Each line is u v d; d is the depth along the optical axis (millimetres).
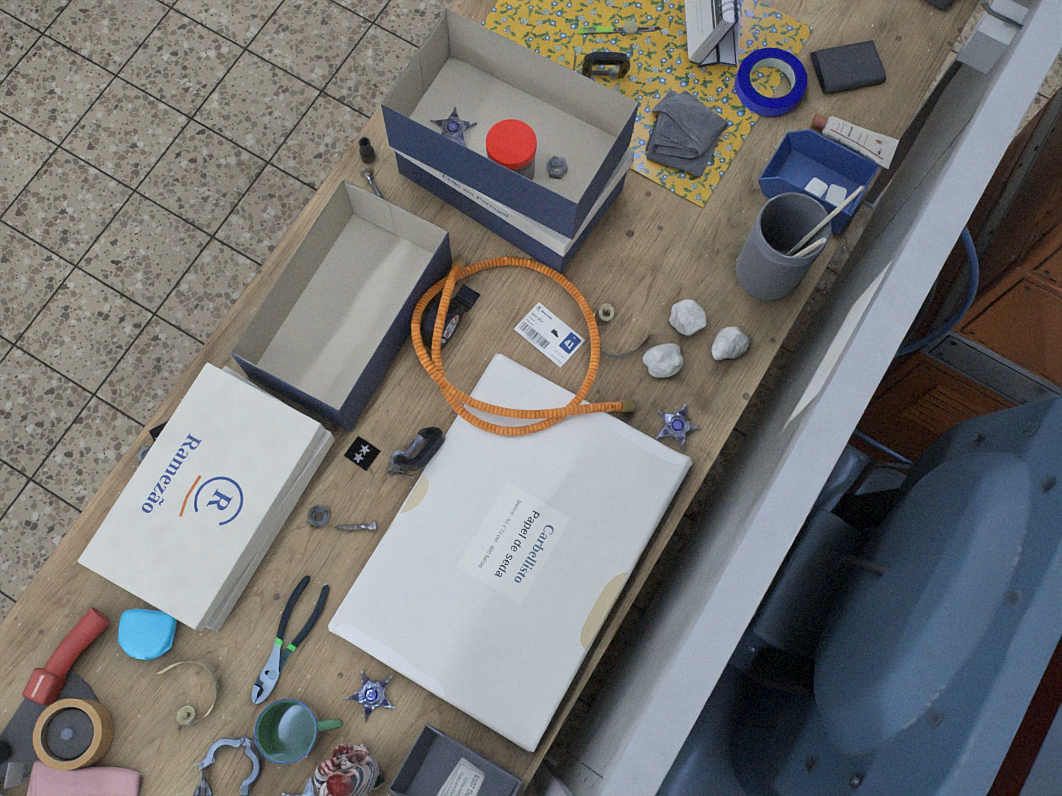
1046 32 1160
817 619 1374
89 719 1492
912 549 1159
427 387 1668
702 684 974
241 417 1531
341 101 2781
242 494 1500
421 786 1500
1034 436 1171
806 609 1377
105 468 2515
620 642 2405
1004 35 1465
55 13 2854
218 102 2780
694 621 1000
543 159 1640
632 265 1724
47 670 1515
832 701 1141
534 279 1718
